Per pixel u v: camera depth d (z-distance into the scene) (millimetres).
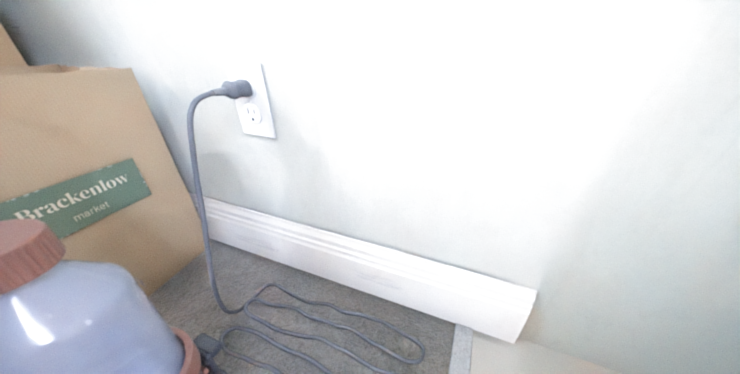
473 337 437
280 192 480
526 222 331
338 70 324
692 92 219
